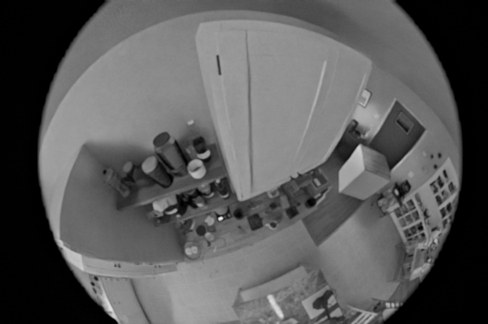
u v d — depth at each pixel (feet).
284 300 2.349
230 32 0.503
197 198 2.684
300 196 4.446
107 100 0.902
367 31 0.516
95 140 1.072
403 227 3.698
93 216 0.782
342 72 1.050
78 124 0.652
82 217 0.516
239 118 1.033
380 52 0.978
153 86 1.234
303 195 4.463
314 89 1.126
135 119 1.391
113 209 1.377
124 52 0.647
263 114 1.138
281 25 0.575
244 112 1.008
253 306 2.254
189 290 3.672
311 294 2.342
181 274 4.270
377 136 8.684
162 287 3.373
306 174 3.674
